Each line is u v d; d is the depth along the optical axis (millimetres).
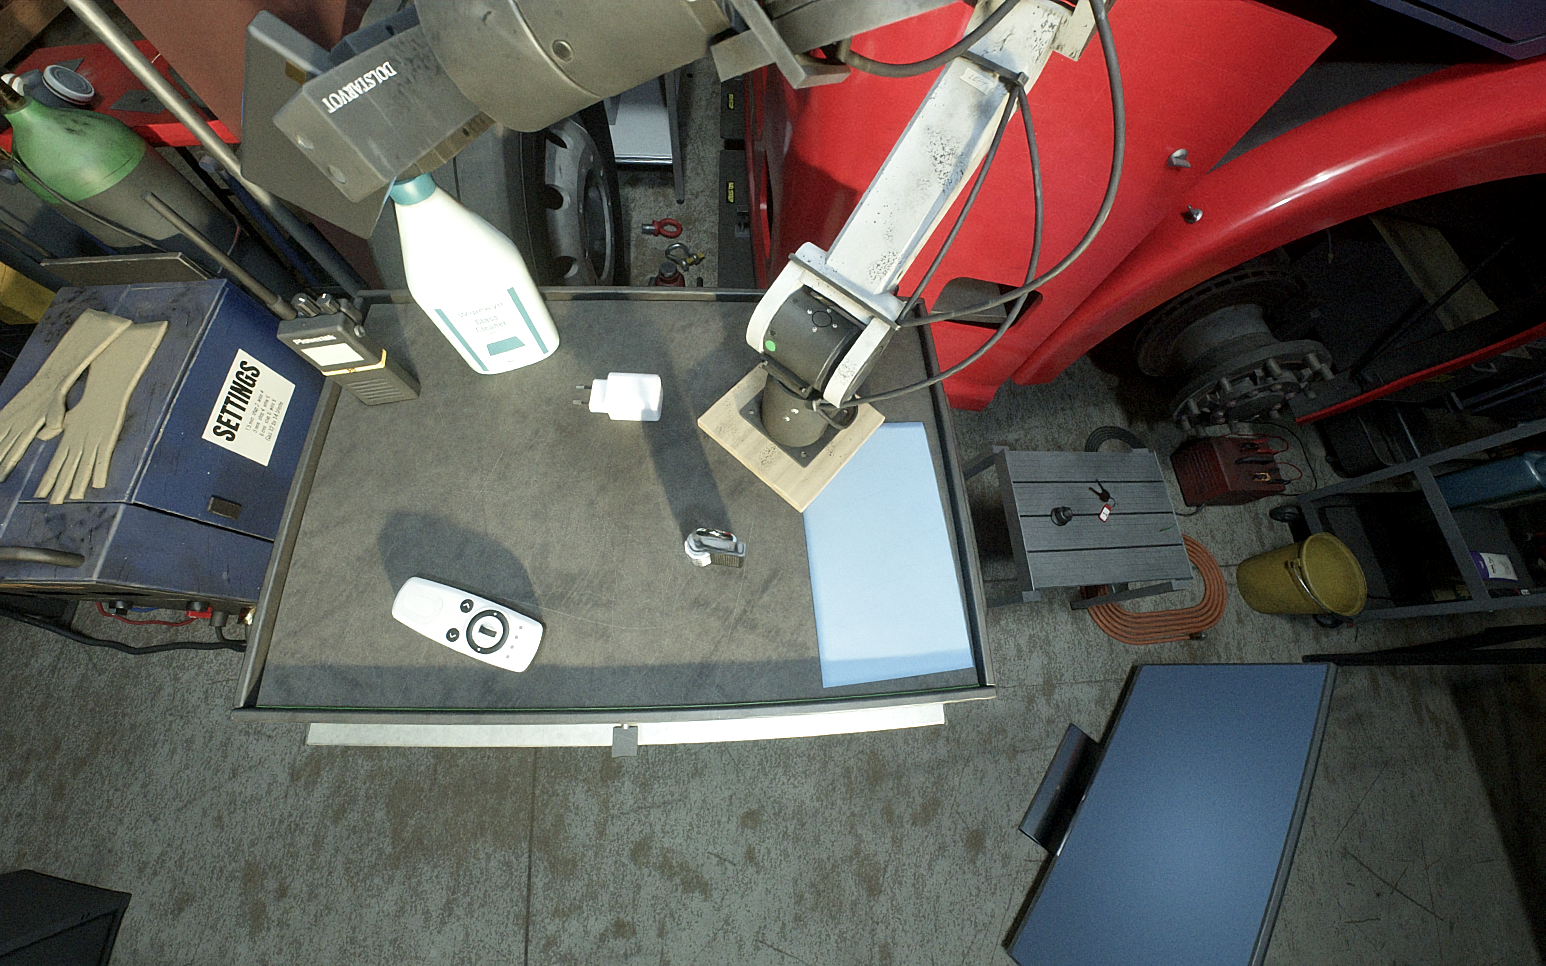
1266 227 645
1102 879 1016
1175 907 837
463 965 1008
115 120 643
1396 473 1309
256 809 1059
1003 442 1689
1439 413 2098
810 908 1139
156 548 660
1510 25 431
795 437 442
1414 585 1521
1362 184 564
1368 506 1642
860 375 340
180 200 737
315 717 339
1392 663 1263
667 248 1810
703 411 483
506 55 121
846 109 610
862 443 476
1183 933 792
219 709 1124
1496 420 2154
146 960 910
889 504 469
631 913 1093
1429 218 923
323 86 99
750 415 467
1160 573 1030
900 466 485
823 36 103
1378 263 1311
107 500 612
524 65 124
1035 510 1048
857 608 431
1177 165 556
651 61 126
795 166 773
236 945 952
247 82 146
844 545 450
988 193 653
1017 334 940
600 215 1370
